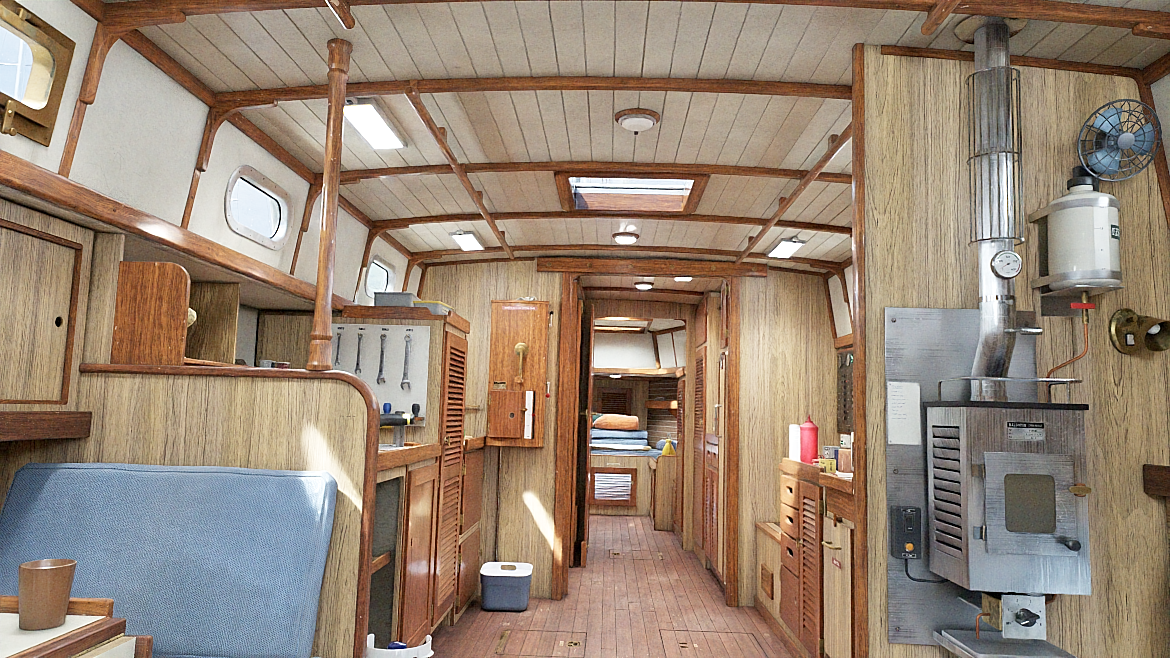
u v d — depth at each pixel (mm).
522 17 1793
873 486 1750
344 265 3319
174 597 1619
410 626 2851
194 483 1714
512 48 1944
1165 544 1720
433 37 1883
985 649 1614
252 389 1811
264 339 3328
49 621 1087
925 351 1762
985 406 1541
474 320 4504
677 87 2098
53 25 1554
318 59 1976
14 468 1807
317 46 1909
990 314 1641
